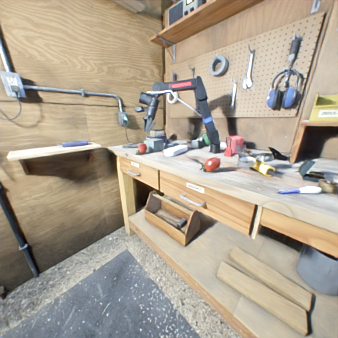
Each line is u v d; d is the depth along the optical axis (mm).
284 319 631
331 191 418
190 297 927
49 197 1006
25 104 821
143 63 1271
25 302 915
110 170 1284
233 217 527
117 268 1111
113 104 1169
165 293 952
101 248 1286
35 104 850
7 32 720
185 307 879
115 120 1211
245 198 458
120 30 1080
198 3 943
